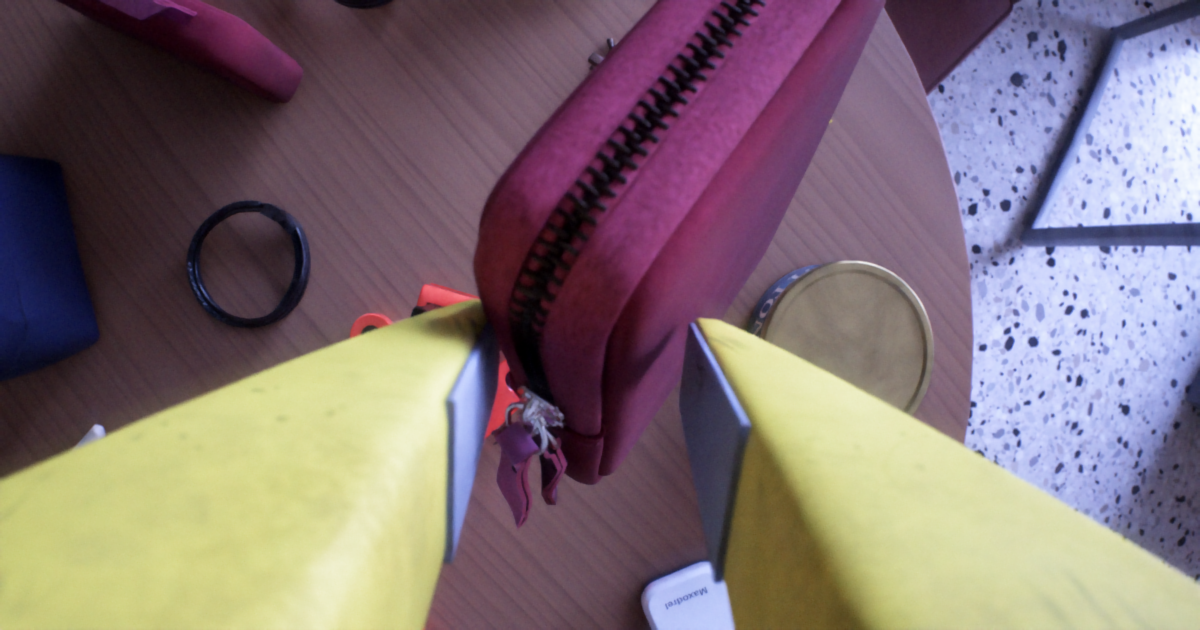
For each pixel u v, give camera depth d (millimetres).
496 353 136
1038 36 1243
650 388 172
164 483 59
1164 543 1349
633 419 188
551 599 503
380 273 480
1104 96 1260
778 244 492
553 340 112
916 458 80
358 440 73
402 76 470
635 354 122
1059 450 1310
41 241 408
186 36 352
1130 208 1281
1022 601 52
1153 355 1309
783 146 127
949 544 61
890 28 484
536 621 504
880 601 53
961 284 501
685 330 161
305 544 54
